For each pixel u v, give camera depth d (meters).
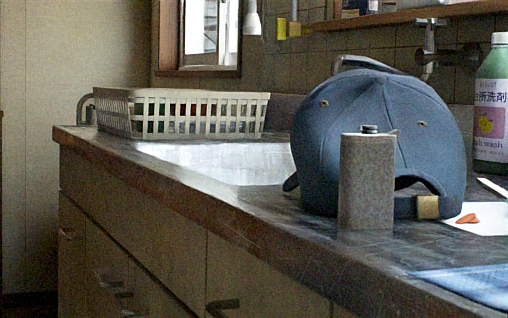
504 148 1.154
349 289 0.570
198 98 1.692
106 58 3.326
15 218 3.257
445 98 1.419
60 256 2.022
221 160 1.651
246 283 0.805
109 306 1.449
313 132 0.796
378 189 0.705
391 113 0.810
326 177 0.760
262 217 0.731
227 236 0.808
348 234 0.682
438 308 0.468
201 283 0.950
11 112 3.214
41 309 3.272
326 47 1.850
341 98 0.816
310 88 1.931
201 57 3.016
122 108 1.714
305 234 0.655
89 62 3.304
